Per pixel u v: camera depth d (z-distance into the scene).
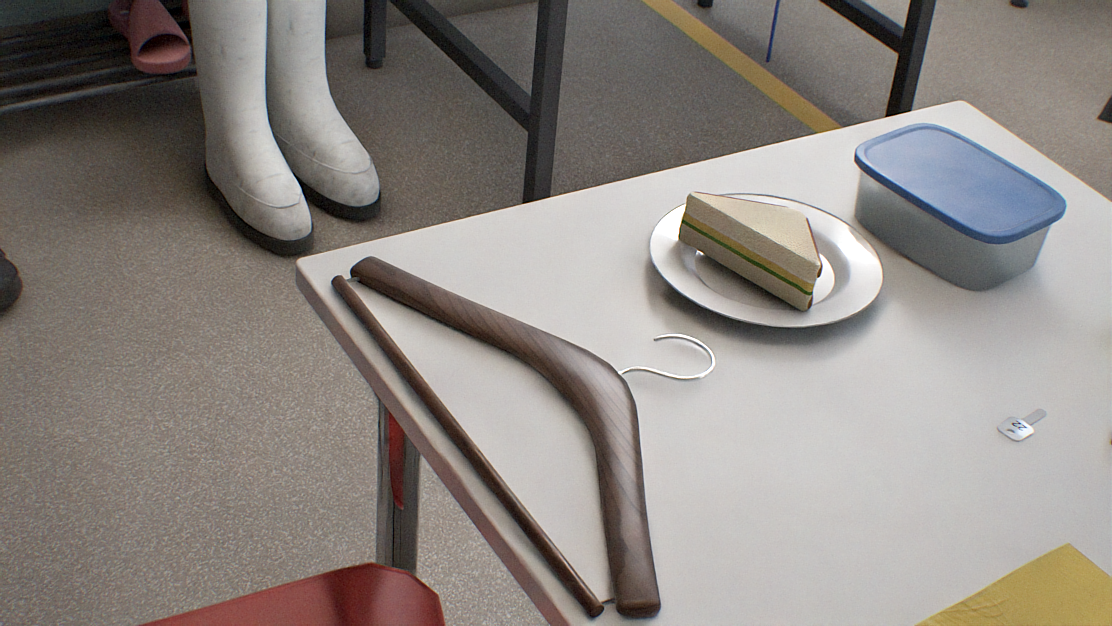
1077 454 1.212
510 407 1.205
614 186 1.473
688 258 1.367
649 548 1.077
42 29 2.923
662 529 1.111
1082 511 1.159
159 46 2.817
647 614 1.036
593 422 1.179
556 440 1.178
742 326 1.312
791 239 1.317
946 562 1.105
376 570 1.407
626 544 1.076
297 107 2.706
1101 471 1.198
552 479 1.144
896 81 3.018
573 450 1.171
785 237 1.318
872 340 1.311
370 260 1.321
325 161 2.698
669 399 1.228
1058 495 1.171
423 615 1.391
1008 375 1.287
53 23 2.928
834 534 1.120
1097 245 1.460
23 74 2.768
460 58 2.794
